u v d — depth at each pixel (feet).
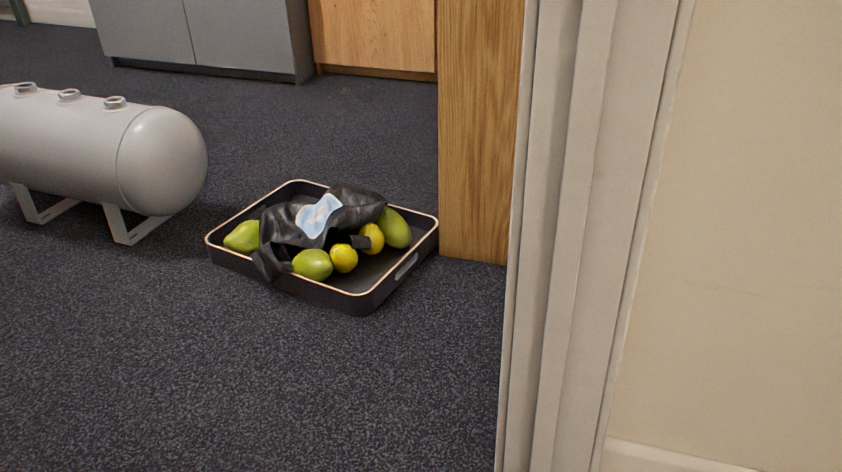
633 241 2.384
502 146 4.319
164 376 3.959
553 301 2.558
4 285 4.751
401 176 6.029
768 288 2.488
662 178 2.375
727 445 2.958
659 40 1.975
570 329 2.658
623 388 2.958
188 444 3.535
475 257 4.869
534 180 2.344
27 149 4.895
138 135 4.631
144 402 3.791
